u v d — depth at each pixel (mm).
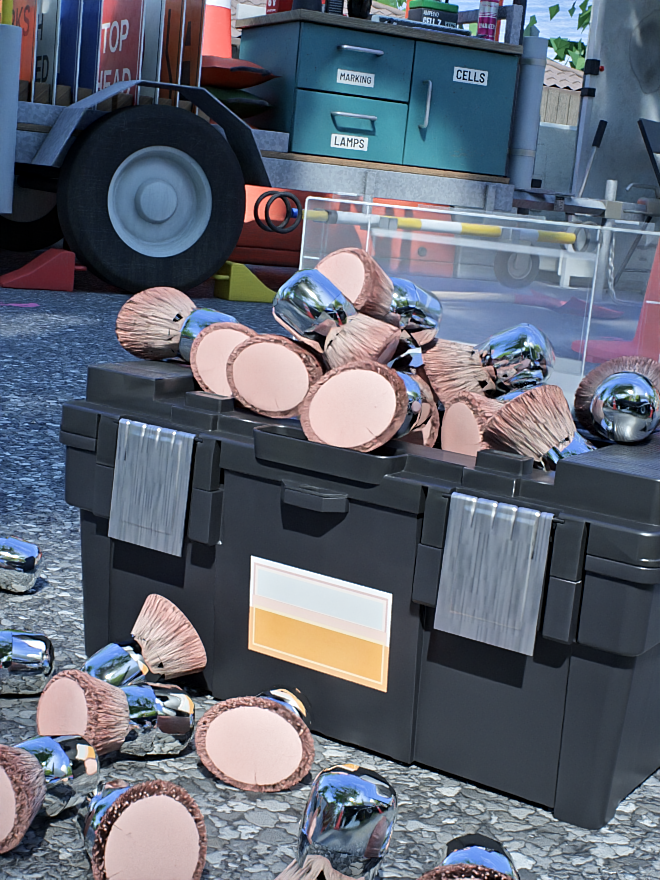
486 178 4599
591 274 6704
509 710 810
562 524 759
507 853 672
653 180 6749
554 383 954
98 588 973
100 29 3955
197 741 796
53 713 811
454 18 4790
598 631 758
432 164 4496
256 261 6008
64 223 3860
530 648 771
